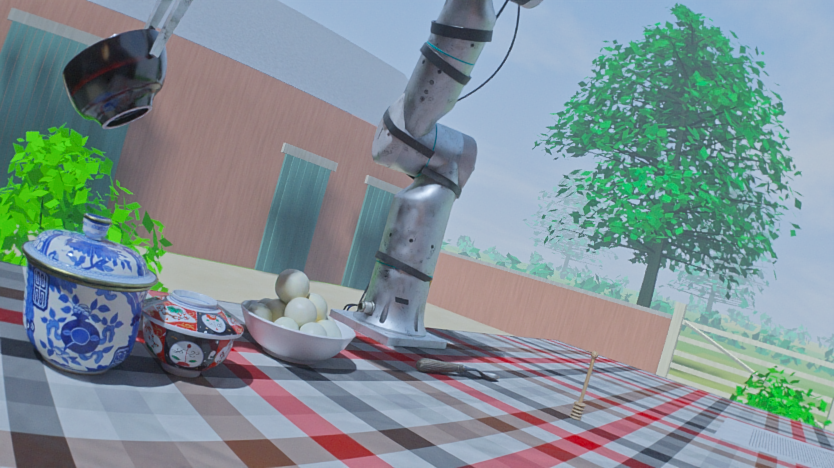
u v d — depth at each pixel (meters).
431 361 0.828
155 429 0.351
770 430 1.028
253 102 7.928
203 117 7.360
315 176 9.062
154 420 0.364
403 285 1.018
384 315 1.019
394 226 1.033
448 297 11.315
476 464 0.490
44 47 5.187
